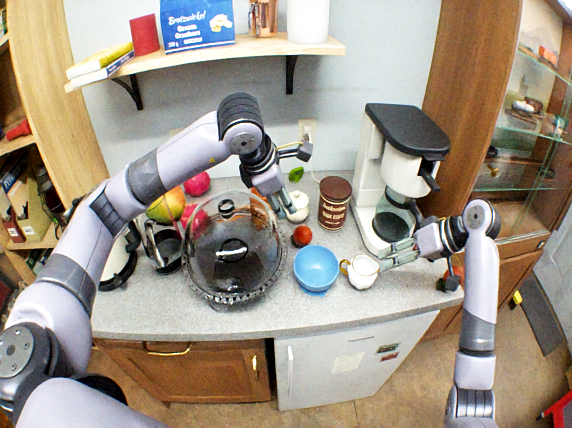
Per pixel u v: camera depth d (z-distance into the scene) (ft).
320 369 2.826
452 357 4.525
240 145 1.210
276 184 1.519
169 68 2.539
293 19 1.855
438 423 3.700
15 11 1.073
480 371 1.077
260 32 2.119
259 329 2.044
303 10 1.772
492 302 1.156
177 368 2.791
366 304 2.180
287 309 2.168
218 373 2.926
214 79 2.688
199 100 2.810
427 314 2.335
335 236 2.726
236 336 2.066
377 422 3.879
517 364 4.104
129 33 2.226
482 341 1.127
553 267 4.911
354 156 3.457
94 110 2.650
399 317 2.182
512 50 1.467
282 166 3.459
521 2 1.187
